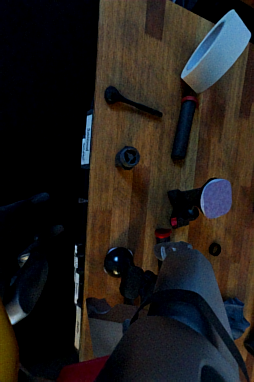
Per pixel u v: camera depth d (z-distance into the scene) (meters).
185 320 0.079
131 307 0.124
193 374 0.053
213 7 0.468
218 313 0.091
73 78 1.040
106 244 0.344
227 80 0.404
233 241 0.470
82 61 1.048
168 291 0.092
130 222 0.357
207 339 0.074
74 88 1.048
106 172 0.329
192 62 0.348
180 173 0.387
